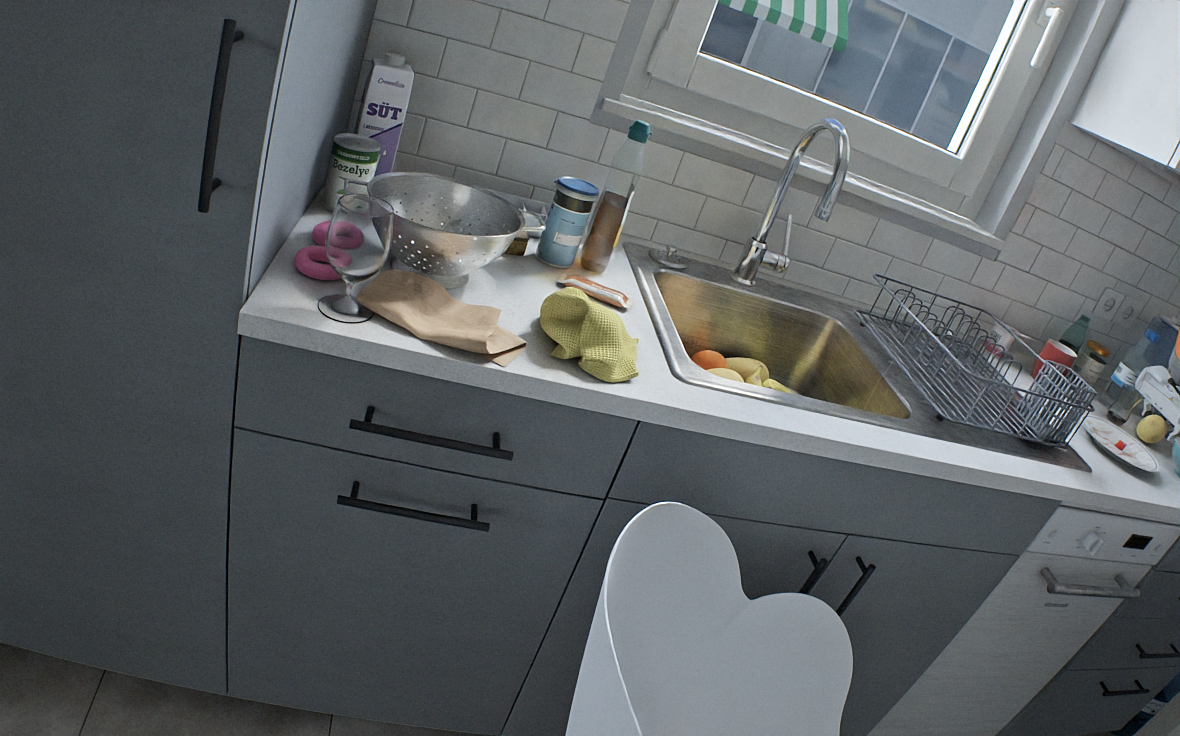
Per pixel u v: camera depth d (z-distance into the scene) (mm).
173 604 1039
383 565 1040
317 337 822
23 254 735
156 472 911
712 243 1499
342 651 1130
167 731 1150
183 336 819
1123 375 1578
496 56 1260
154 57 658
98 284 769
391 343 845
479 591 1089
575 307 945
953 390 1341
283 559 1014
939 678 1425
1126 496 1181
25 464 878
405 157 1331
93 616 1038
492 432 943
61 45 632
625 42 1281
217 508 953
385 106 1143
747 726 1052
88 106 669
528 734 1308
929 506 1124
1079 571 1312
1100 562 1310
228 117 702
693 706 1056
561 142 1356
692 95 1424
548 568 1080
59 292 766
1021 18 1400
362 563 1033
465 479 976
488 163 1359
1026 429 1301
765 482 1046
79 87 657
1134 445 1397
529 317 1016
